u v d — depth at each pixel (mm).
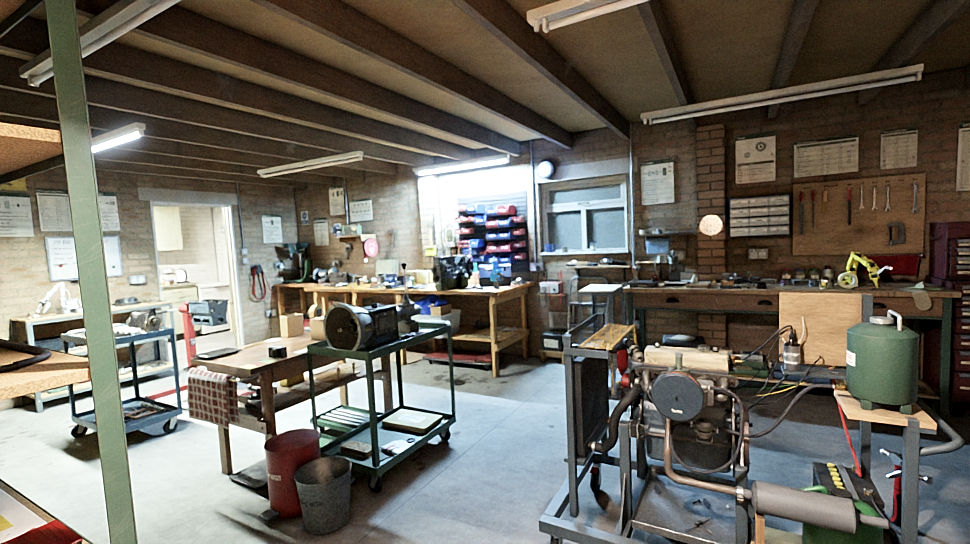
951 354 3018
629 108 3793
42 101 2824
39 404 3998
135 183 5018
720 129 3838
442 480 2539
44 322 4032
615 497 2296
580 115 3939
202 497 2487
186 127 3562
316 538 2089
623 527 1750
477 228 5243
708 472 1573
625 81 3109
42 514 915
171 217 7135
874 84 2692
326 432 3273
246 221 6156
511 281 4661
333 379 3055
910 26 2437
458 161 4981
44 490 2650
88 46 1720
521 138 4740
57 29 644
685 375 1505
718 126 3840
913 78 2606
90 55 2100
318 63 2526
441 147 4612
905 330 1318
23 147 664
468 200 5277
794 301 1841
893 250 3406
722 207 3880
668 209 4202
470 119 3893
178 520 2284
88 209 673
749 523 1722
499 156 4722
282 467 2229
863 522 1393
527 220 4933
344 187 6253
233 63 2124
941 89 3222
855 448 2676
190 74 2485
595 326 4141
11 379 633
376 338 2607
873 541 1442
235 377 2526
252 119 3426
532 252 4937
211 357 2559
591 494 2333
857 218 3494
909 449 1287
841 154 3528
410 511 2262
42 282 4343
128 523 715
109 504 694
